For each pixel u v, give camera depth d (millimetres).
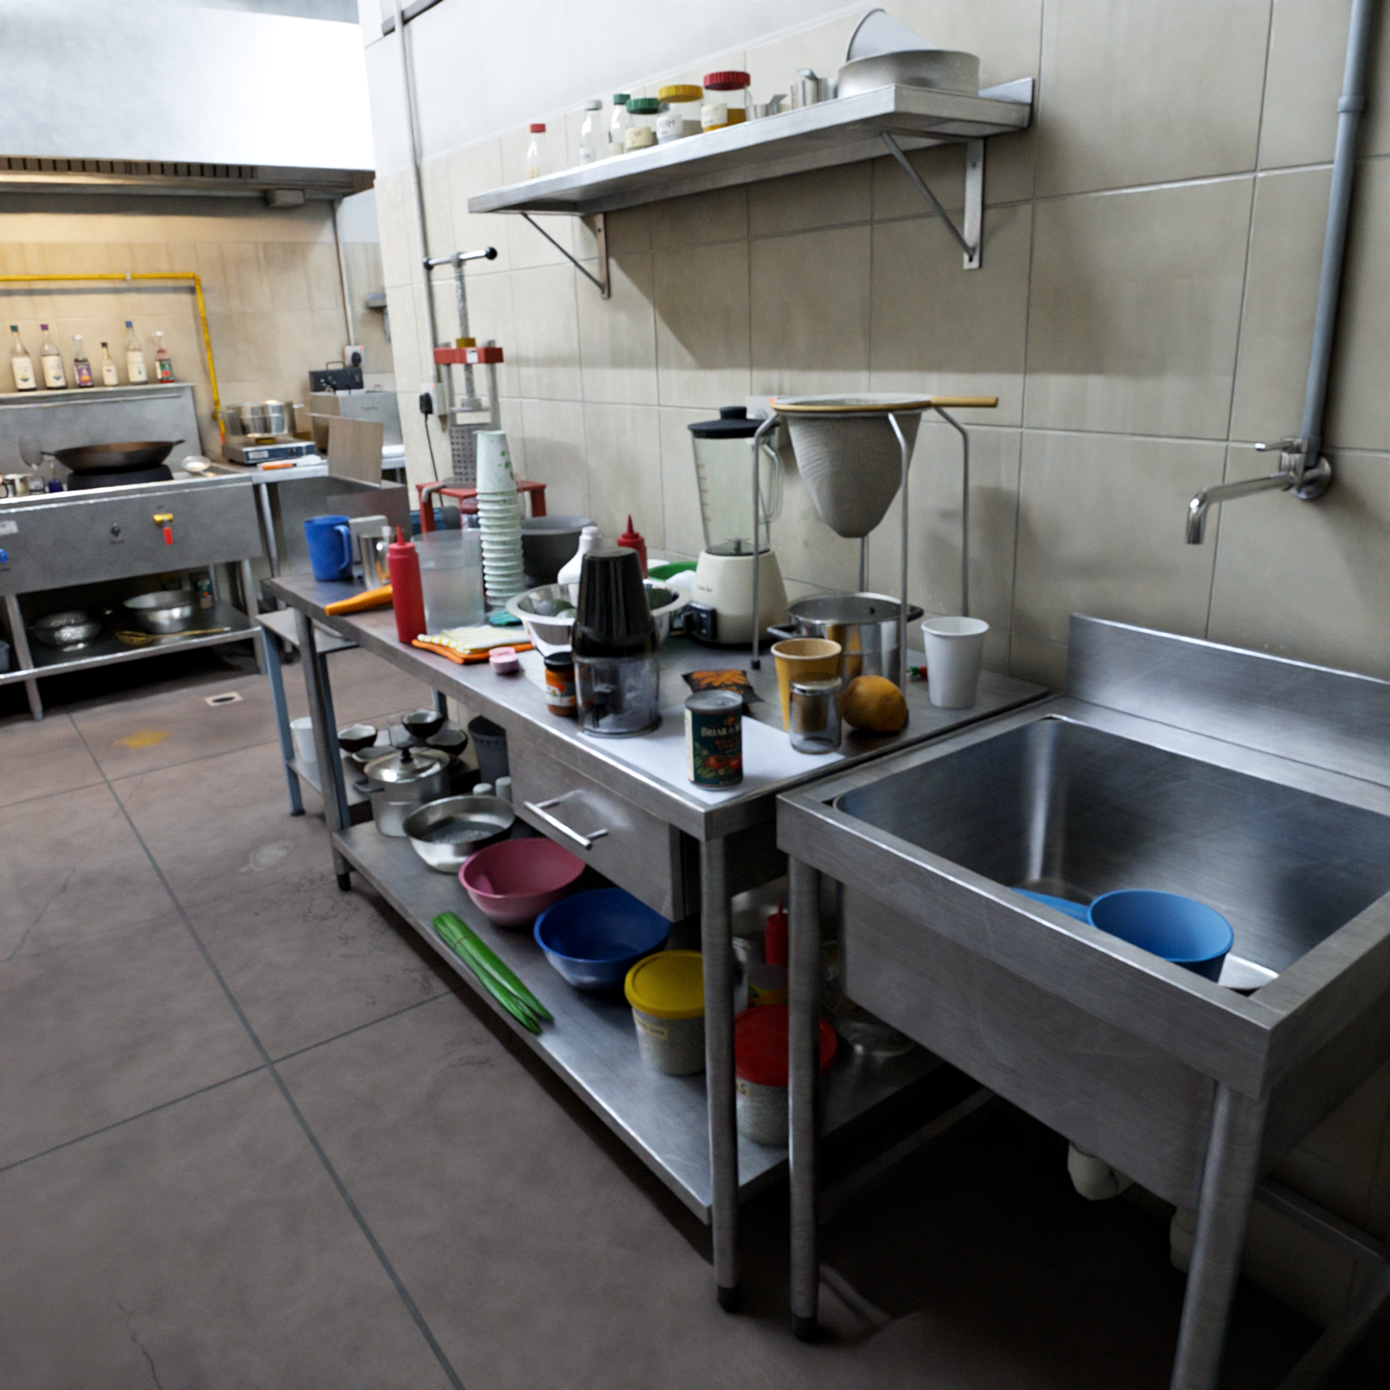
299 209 4907
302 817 3142
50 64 3472
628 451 2345
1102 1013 916
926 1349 1437
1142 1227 1616
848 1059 1758
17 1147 1865
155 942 2506
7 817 3215
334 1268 1601
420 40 2724
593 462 2471
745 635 1791
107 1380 1431
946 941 1101
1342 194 1119
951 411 1620
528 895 2110
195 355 4785
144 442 4450
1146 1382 1376
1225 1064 829
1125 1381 1379
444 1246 1634
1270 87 1169
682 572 2118
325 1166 1804
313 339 5070
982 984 1073
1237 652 1303
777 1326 1481
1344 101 1095
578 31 2177
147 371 4687
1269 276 1214
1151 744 1342
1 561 3811
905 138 1563
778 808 1226
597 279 2301
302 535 2973
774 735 1418
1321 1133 1381
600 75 2149
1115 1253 1573
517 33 2358
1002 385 1536
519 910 2132
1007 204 1468
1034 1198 1680
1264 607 1301
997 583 1619
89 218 4432
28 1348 1480
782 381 1905
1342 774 1232
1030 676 1606
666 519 2284
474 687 1660
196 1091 1996
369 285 5166
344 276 5066
